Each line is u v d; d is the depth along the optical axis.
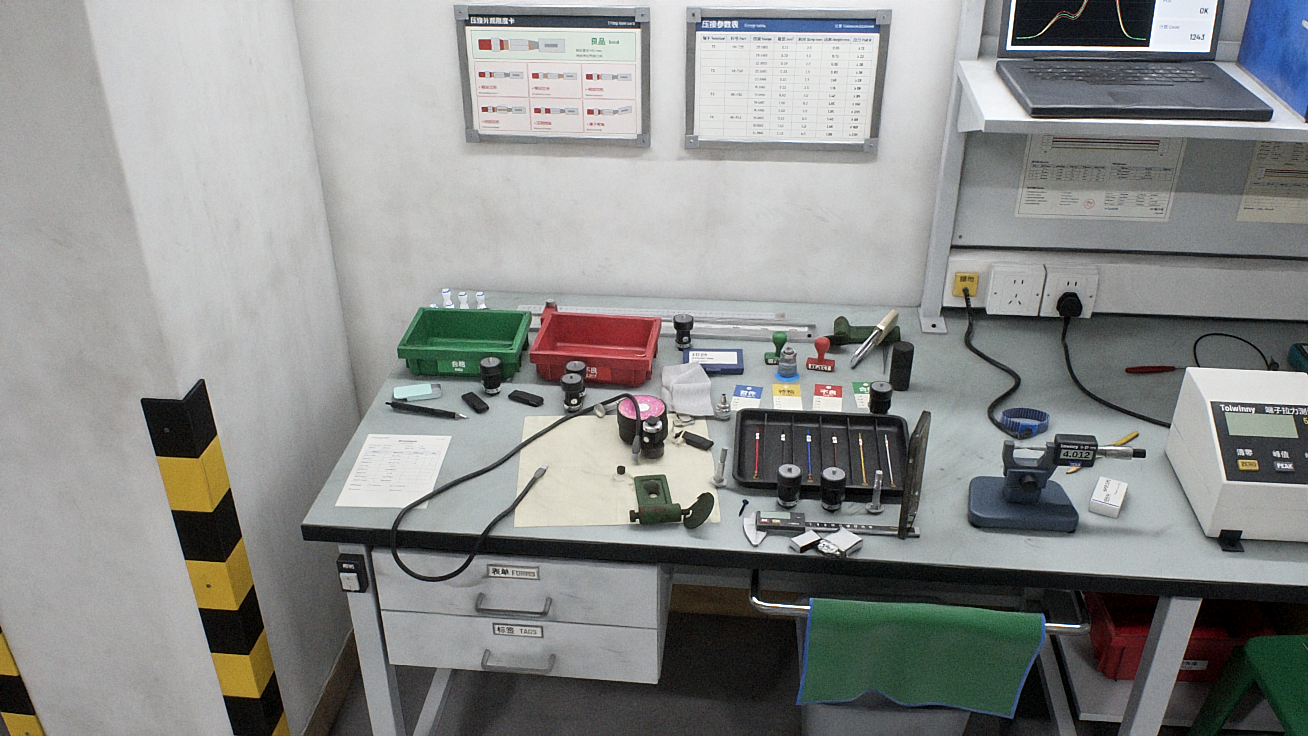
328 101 2.066
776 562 1.535
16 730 2.094
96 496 1.779
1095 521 1.577
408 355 1.908
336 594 2.330
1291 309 1.989
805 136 1.986
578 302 2.171
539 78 1.988
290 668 2.112
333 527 1.596
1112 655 2.114
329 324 2.219
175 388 1.653
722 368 1.923
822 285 2.138
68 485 1.774
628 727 2.309
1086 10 1.739
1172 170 1.916
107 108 1.440
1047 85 1.661
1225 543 1.525
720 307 2.143
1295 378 1.603
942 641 1.490
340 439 2.308
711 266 2.144
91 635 1.945
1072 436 1.534
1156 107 1.574
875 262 2.102
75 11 1.377
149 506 1.777
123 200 1.504
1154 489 1.637
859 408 1.833
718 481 1.654
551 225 2.139
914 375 1.919
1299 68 1.582
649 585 1.638
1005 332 2.041
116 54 1.450
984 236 2.016
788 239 2.098
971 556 1.518
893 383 1.871
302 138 2.049
